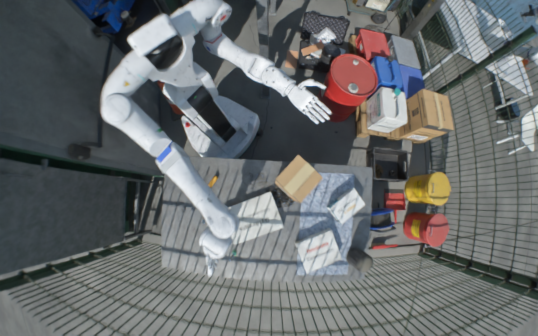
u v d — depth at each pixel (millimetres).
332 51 1627
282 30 2013
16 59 347
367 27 2043
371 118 1631
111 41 932
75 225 798
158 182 1804
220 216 603
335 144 1853
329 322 1644
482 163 1844
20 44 348
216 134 1233
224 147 1540
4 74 307
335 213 871
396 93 1374
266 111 1888
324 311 1661
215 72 1941
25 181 485
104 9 1596
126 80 454
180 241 914
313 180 679
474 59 1274
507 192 1794
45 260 550
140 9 2105
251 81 1927
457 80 1311
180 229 921
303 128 1870
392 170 1795
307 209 934
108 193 1109
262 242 917
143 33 380
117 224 1193
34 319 1478
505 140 1729
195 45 1989
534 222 1722
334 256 861
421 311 1632
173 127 1870
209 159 962
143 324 1610
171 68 572
